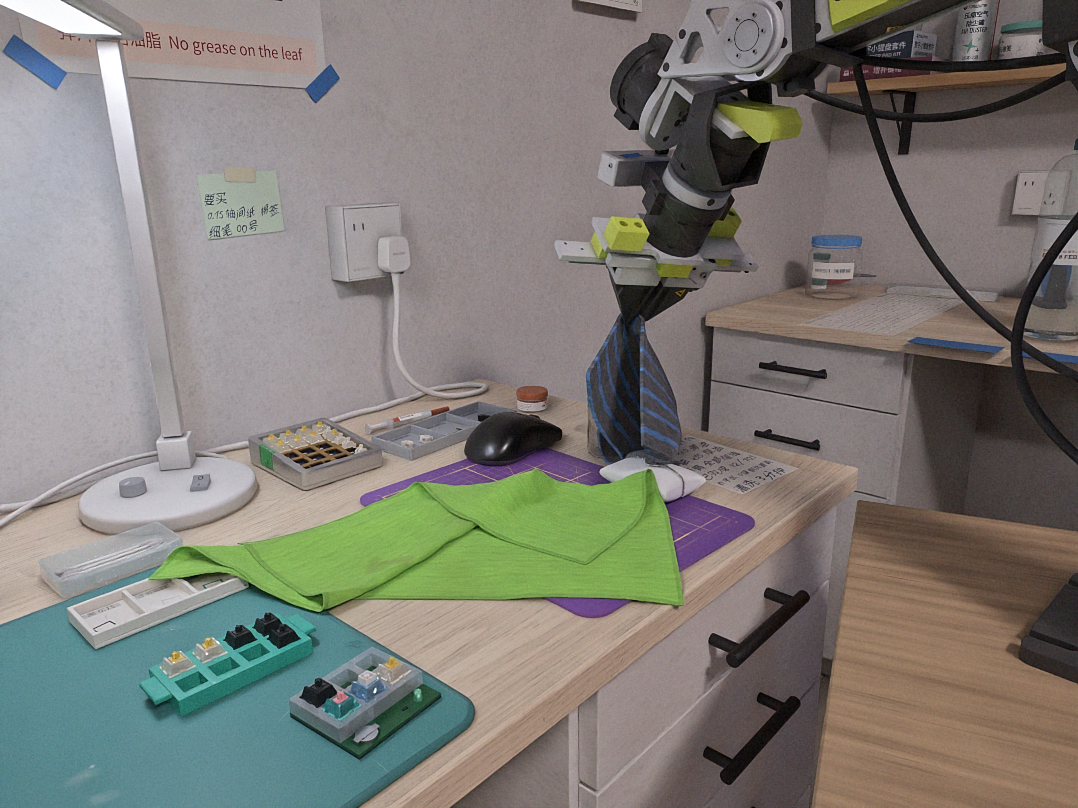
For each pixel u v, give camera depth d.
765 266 1.804
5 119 0.706
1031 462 1.798
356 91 0.952
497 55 1.104
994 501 1.867
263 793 0.408
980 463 1.868
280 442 0.830
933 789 0.395
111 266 0.789
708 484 0.781
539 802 0.603
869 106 0.608
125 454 0.832
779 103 1.711
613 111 1.310
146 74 0.779
